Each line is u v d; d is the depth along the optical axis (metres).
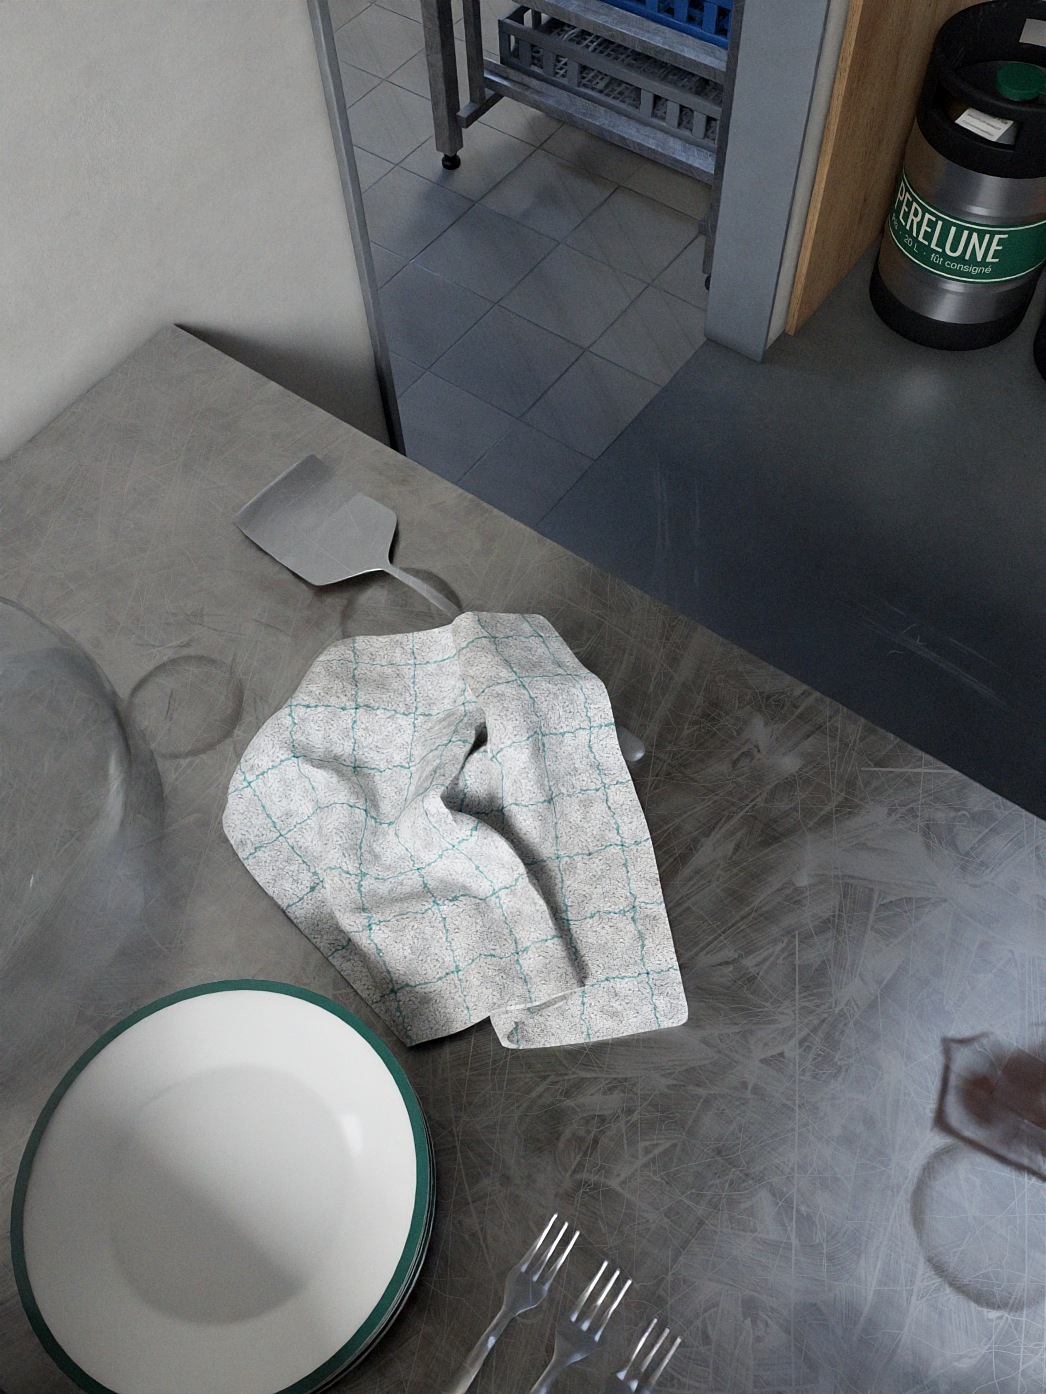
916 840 0.687
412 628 0.771
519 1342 0.568
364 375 1.171
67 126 0.763
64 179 0.781
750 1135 0.611
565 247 2.299
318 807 0.687
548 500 1.992
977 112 1.839
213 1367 0.520
